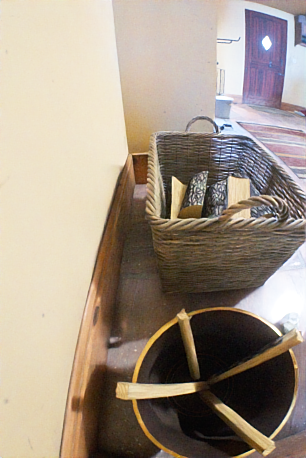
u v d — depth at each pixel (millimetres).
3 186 175
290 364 215
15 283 188
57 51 234
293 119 2521
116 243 618
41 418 157
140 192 1007
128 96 761
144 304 565
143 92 747
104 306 461
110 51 538
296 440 161
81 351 316
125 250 730
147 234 783
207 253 425
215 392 330
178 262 450
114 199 666
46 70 220
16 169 195
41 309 232
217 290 568
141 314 541
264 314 492
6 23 111
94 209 477
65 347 279
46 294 251
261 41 2298
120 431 288
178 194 717
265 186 604
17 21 125
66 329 294
